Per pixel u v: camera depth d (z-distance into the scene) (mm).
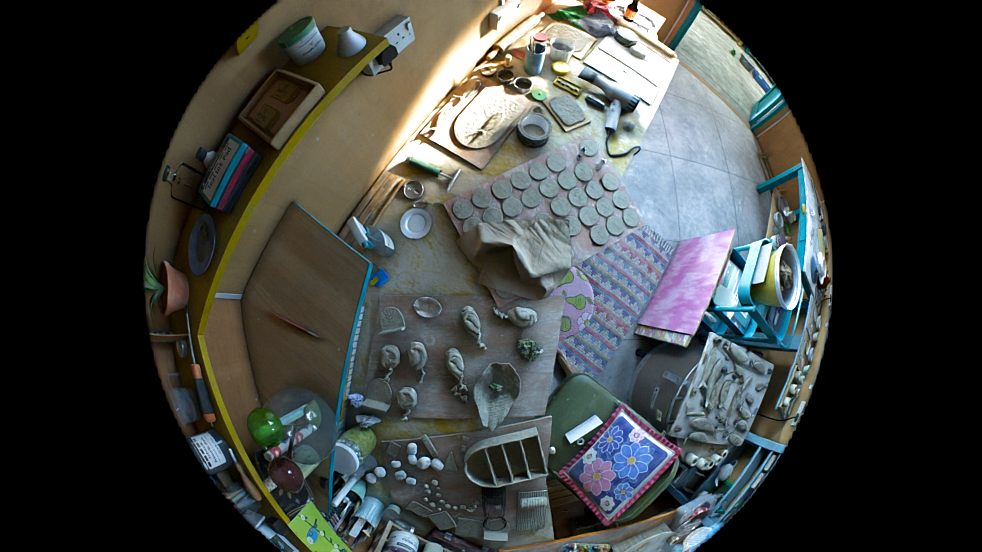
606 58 1019
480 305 938
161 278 273
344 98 596
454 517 870
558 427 1185
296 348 629
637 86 1008
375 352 925
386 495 888
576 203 949
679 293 1438
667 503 1330
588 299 1237
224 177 287
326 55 365
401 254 960
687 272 1465
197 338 326
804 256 960
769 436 918
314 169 671
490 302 939
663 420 1111
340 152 724
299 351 628
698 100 1829
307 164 635
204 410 285
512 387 911
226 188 301
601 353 1665
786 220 1529
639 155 1773
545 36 954
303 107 337
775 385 1158
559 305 938
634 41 975
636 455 954
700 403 979
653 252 1714
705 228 1734
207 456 218
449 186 962
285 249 649
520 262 882
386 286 952
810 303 892
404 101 821
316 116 369
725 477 994
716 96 1843
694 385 986
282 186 597
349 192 887
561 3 1068
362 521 719
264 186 357
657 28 1068
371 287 951
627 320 1680
